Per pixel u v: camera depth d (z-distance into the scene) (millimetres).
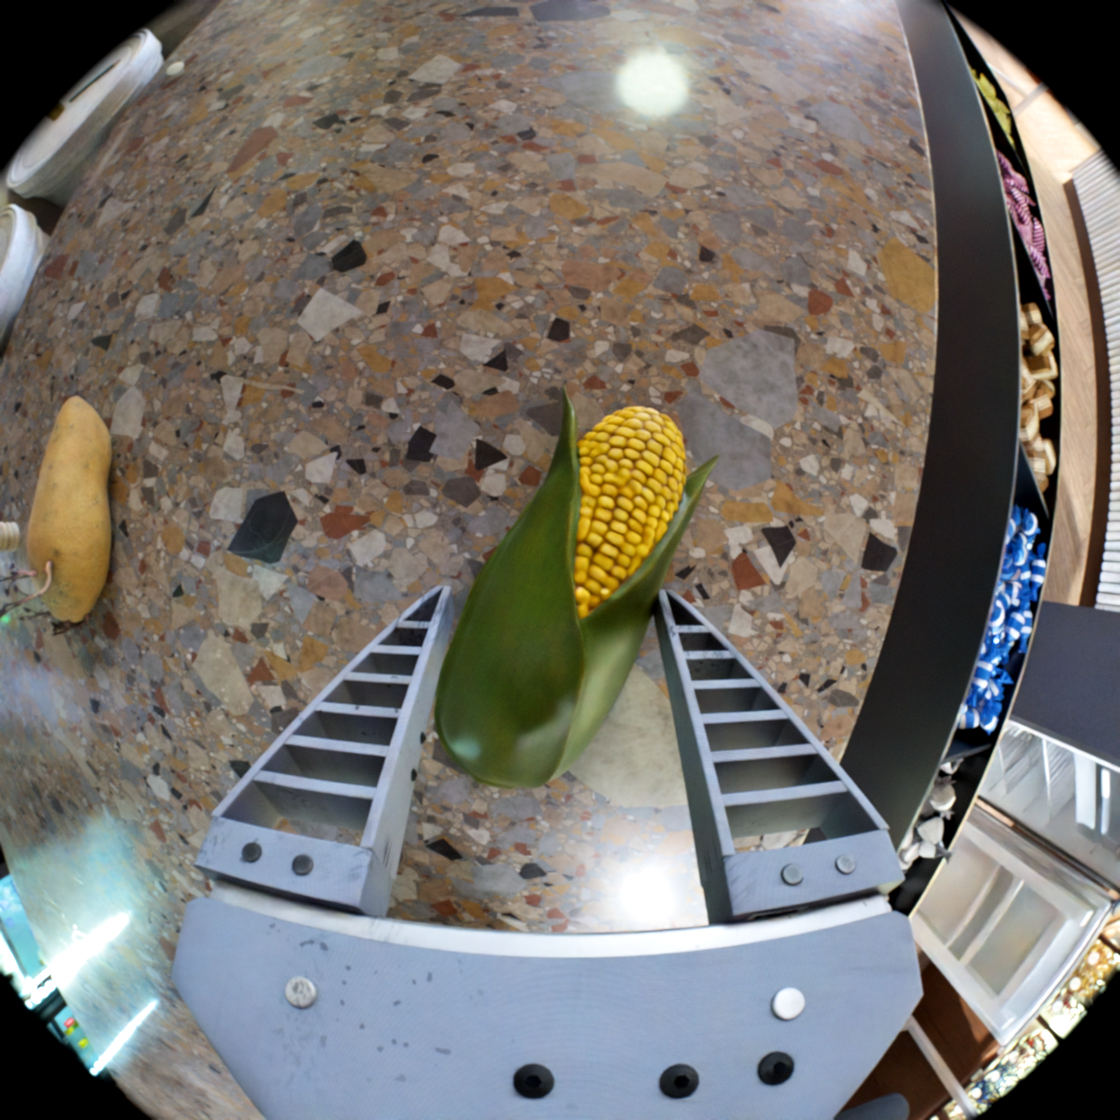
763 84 179
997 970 599
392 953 61
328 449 196
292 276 191
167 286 192
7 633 206
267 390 195
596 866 205
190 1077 236
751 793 90
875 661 198
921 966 1217
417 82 183
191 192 188
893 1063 1005
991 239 188
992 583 202
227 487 197
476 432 194
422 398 194
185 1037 228
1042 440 287
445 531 197
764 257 187
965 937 757
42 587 157
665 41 178
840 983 53
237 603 200
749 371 191
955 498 200
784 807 91
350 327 192
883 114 177
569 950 68
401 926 70
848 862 73
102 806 211
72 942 226
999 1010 500
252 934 59
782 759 99
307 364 194
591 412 193
